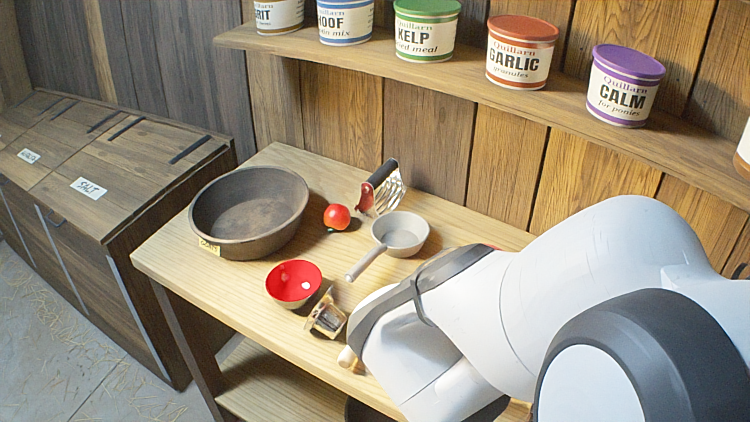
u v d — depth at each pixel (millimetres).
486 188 1231
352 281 1053
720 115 830
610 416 175
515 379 361
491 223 1270
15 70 1843
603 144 800
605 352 182
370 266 1151
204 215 1171
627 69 724
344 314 1010
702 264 272
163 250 1148
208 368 1513
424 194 1322
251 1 1126
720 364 164
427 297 434
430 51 887
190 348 1397
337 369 982
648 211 274
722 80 781
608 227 271
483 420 565
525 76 837
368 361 574
